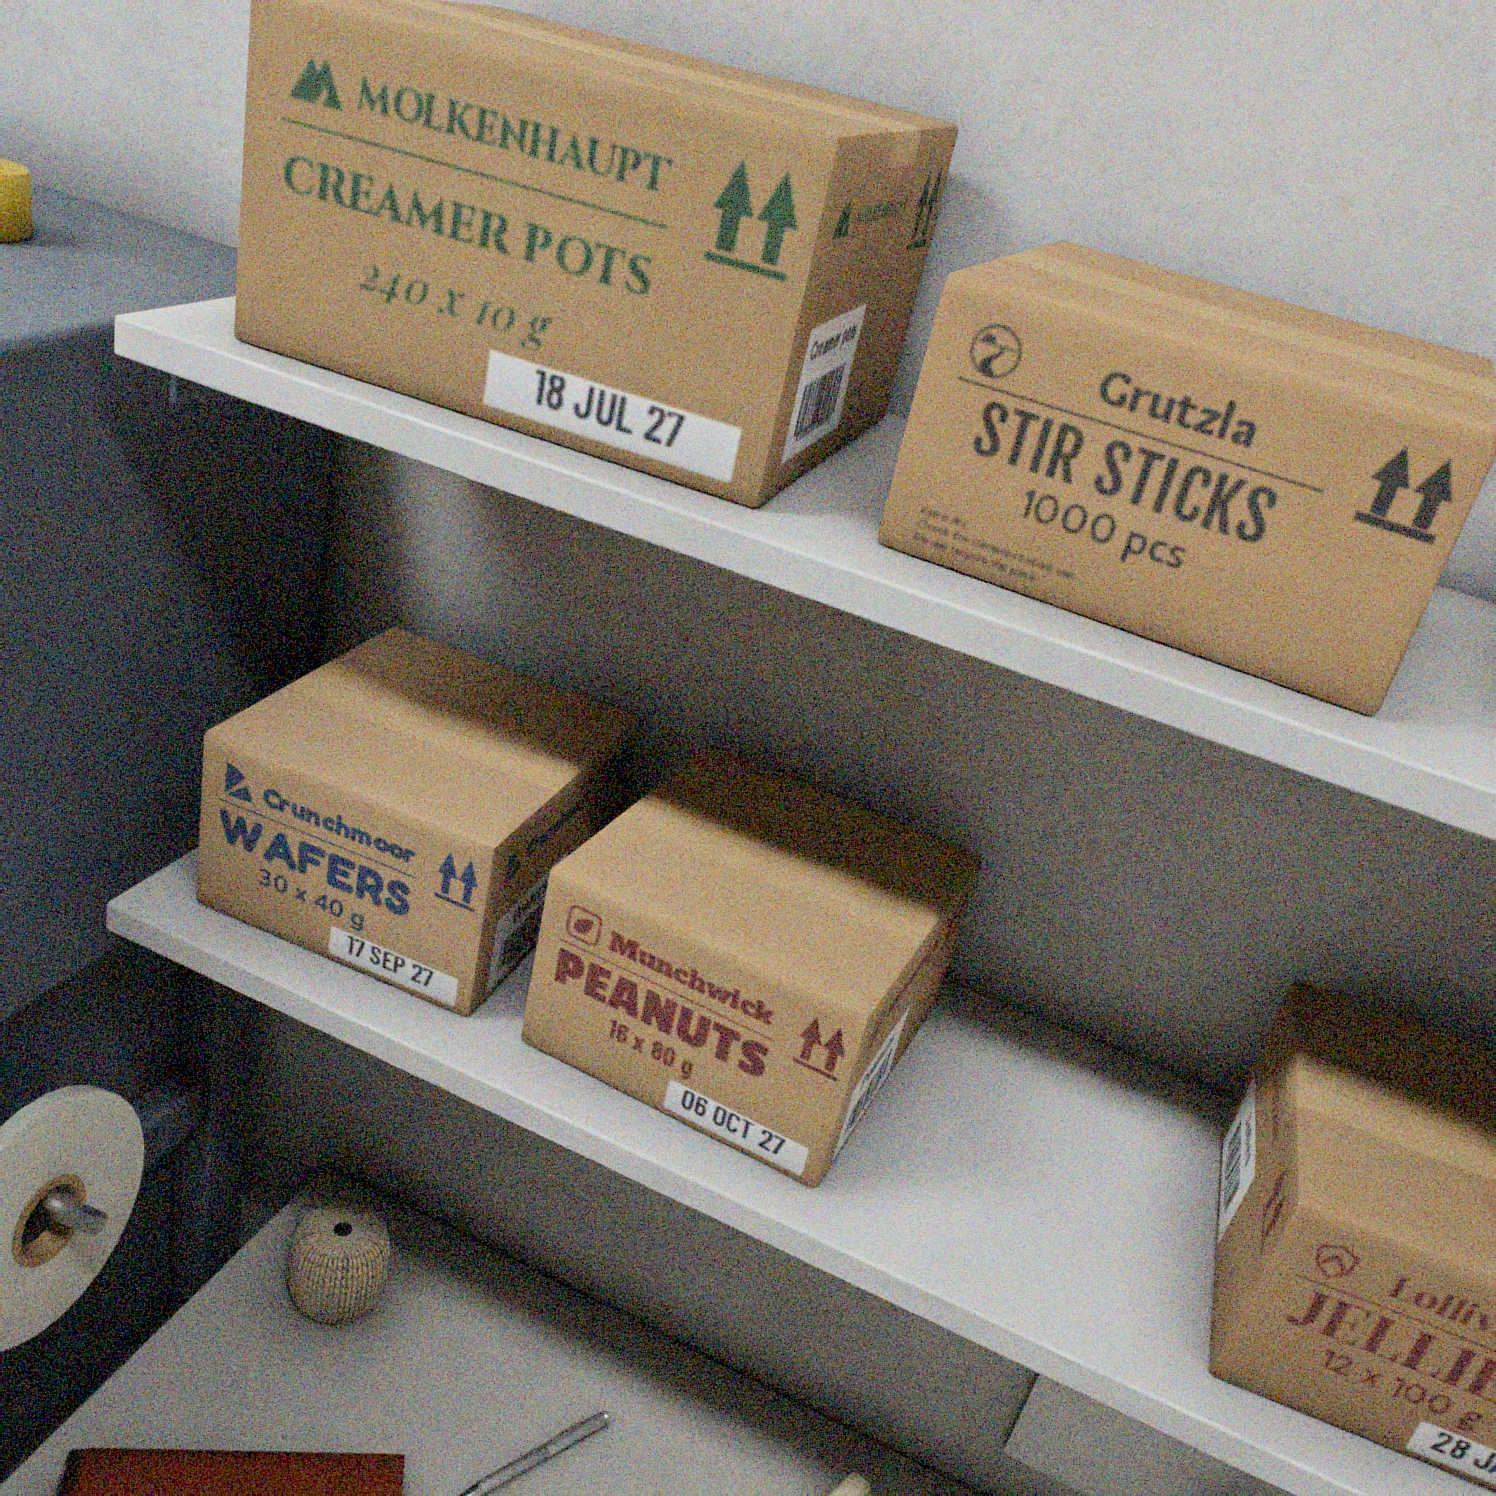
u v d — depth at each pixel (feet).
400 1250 4.106
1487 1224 2.309
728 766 3.095
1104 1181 2.809
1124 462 1.988
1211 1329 2.516
